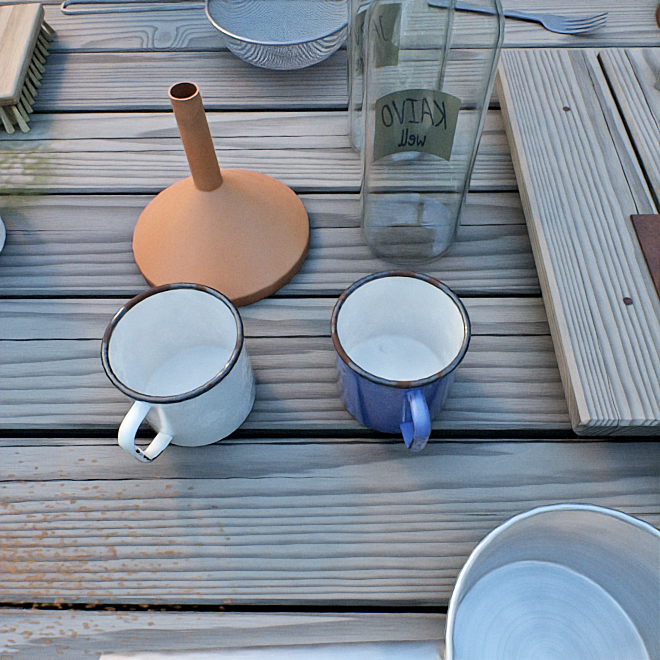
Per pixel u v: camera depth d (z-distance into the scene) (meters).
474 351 0.452
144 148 0.586
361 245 0.512
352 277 0.493
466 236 0.516
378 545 0.375
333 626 0.350
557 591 0.356
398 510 0.387
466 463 0.403
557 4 0.718
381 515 0.385
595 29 0.687
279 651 0.262
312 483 0.397
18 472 0.405
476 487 0.394
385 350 0.451
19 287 0.493
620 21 0.695
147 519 0.386
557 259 0.439
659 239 0.444
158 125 0.605
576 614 0.349
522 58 0.578
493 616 0.350
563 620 0.348
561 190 0.478
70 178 0.564
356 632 0.348
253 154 0.579
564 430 0.420
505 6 0.717
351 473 0.401
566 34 0.682
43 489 0.398
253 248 0.469
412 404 0.349
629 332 0.403
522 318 0.468
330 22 0.678
